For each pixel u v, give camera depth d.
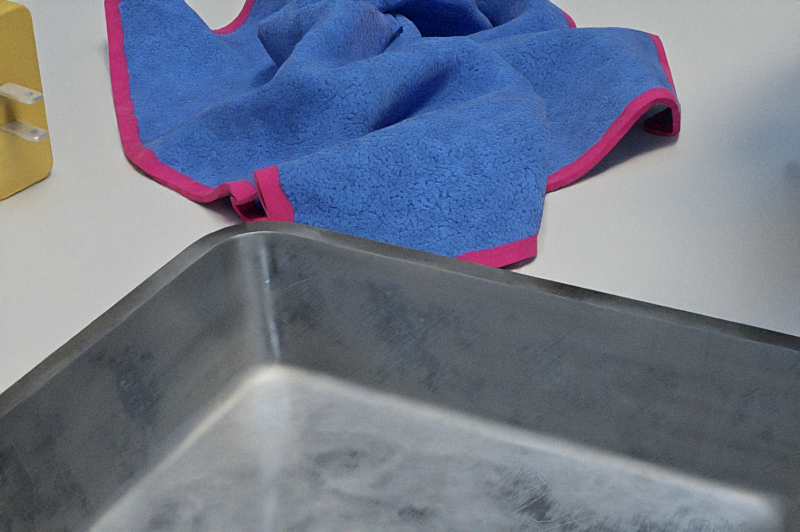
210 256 0.400
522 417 0.390
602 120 0.518
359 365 0.408
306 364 0.415
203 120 0.522
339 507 0.370
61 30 0.641
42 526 0.354
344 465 0.384
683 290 0.452
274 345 0.416
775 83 0.571
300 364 0.416
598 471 0.378
